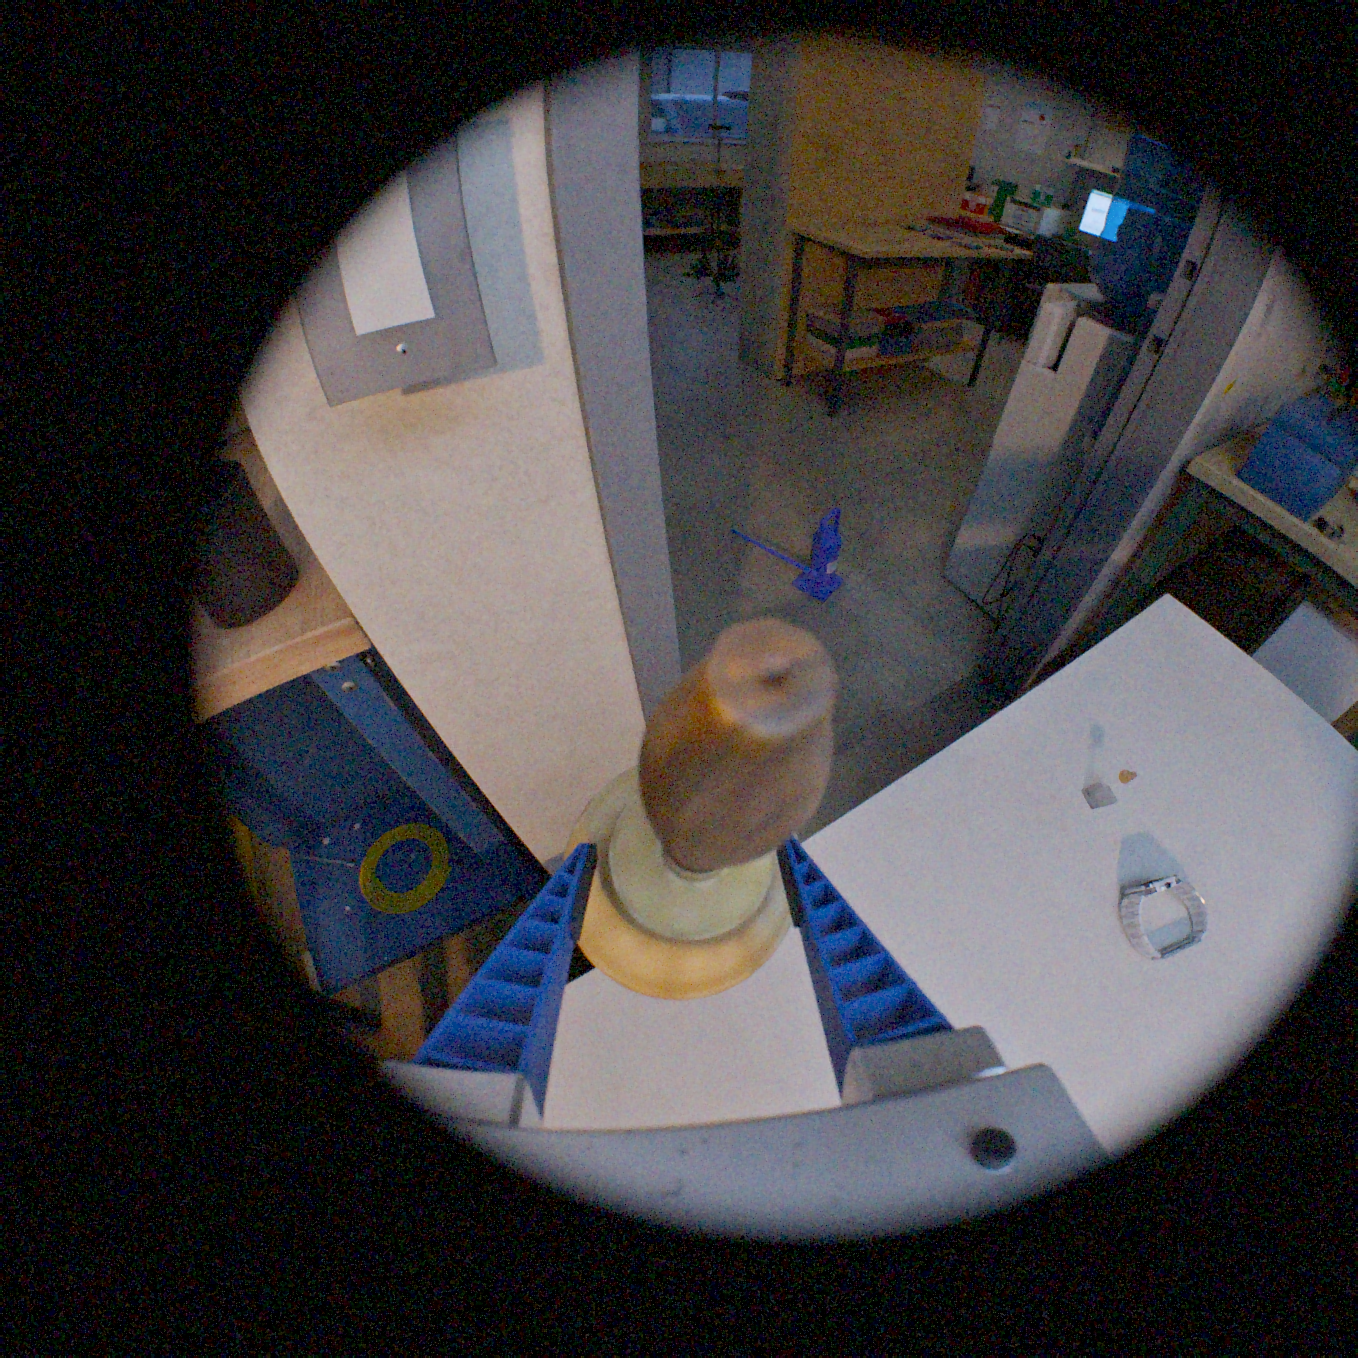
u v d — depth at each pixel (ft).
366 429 0.770
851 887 1.586
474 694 1.264
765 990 1.374
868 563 6.376
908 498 7.428
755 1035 1.297
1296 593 7.060
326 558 0.852
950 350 9.512
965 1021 1.359
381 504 0.859
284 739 2.473
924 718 4.924
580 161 0.677
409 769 1.660
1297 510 3.060
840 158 7.368
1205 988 1.432
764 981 1.389
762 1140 0.203
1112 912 1.590
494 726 1.375
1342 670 3.338
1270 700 2.284
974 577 5.869
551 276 0.793
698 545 6.276
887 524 6.955
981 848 1.707
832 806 4.254
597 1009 1.293
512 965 0.351
